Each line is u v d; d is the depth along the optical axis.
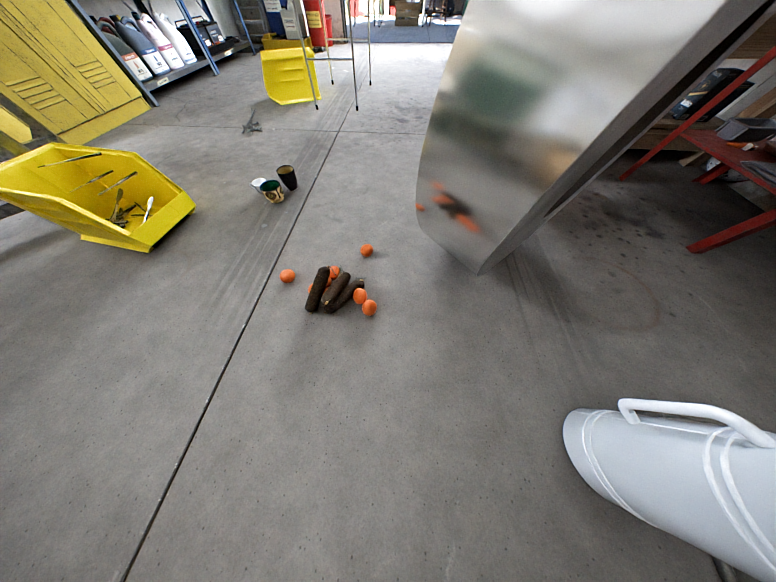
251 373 0.504
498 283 0.639
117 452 0.424
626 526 0.359
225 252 0.726
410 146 1.143
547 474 0.397
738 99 0.893
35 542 0.358
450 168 0.299
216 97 1.646
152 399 0.476
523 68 0.193
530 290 0.623
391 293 0.624
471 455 0.414
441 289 0.630
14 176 0.616
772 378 0.483
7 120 1.007
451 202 0.335
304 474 0.402
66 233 0.791
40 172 0.658
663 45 0.137
